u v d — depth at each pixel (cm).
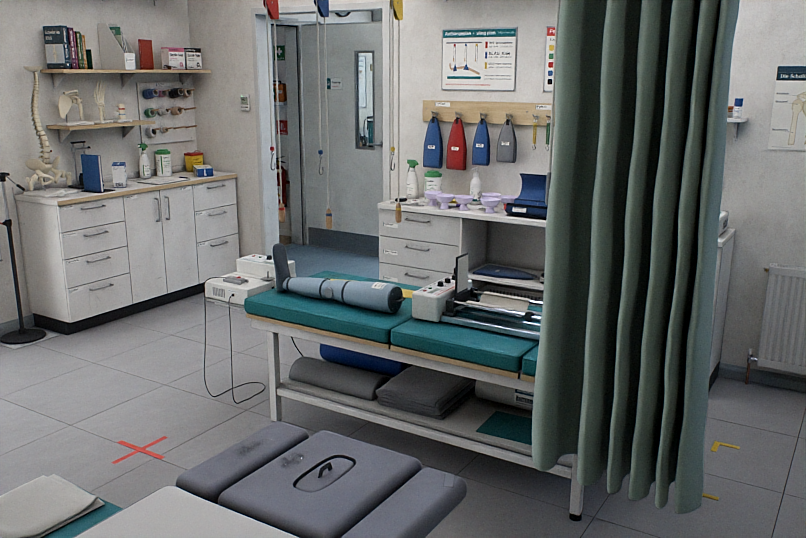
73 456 345.4
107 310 518.0
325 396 358.6
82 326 510.8
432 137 498.3
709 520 298.1
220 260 602.4
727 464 340.6
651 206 247.4
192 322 528.8
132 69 531.8
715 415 389.0
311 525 172.6
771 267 404.7
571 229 256.8
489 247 500.5
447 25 484.2
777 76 392.5
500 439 316.1
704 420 244.3
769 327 412.2
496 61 471.0
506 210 452.7
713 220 225.6
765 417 387.0
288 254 724.3
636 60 240.1
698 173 224.5
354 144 701.1
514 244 490.5
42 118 507.3
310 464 199.0
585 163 255.7
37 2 493.4
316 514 176.6
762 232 412.7
